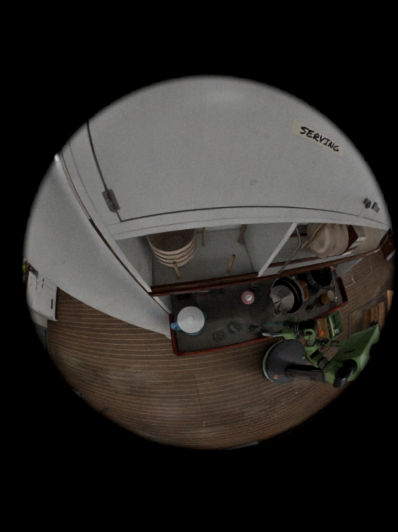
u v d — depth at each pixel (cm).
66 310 159.0
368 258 237.5
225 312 92.5
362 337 46.5
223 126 13.2
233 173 19.7
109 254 34.4
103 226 23.1
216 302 95.2
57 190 12.7
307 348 66.2
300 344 138.4
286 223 34.3
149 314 65.1
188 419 112.3
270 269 60.0
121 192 18.6
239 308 94.0
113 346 149.5
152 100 8.3
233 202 24.7
